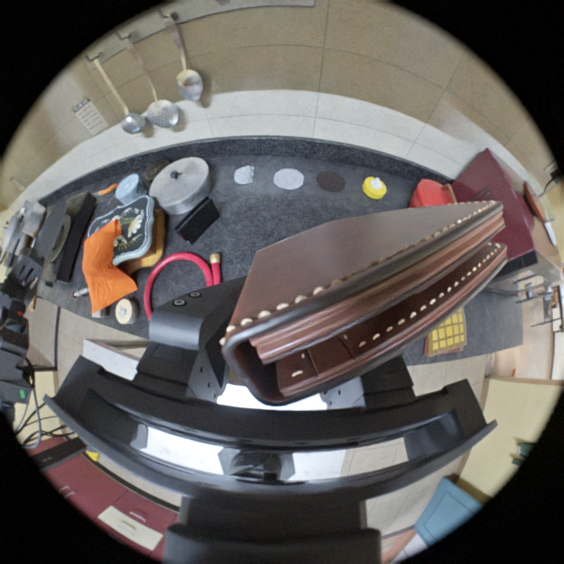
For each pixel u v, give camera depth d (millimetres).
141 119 315
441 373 1095
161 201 419
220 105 346
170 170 446
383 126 350
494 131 175
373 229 63
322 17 105
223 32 144
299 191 474
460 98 163
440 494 626
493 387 860
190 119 380
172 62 193
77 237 439
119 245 353
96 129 306
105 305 384
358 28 113
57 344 1177
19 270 102
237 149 489
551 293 161
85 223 465
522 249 185
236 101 338
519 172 215
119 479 798
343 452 368
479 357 1087
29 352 1116
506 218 224
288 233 444
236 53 202
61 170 405
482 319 376
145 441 363
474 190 321
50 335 1201
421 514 615
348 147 437
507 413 566
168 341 54
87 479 508
